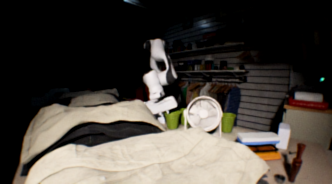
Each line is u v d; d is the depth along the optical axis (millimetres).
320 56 1119
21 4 1667
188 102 2147
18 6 1686
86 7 2438
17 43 3794
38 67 5137
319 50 1120
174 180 206
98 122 530
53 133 375
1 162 978
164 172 237
